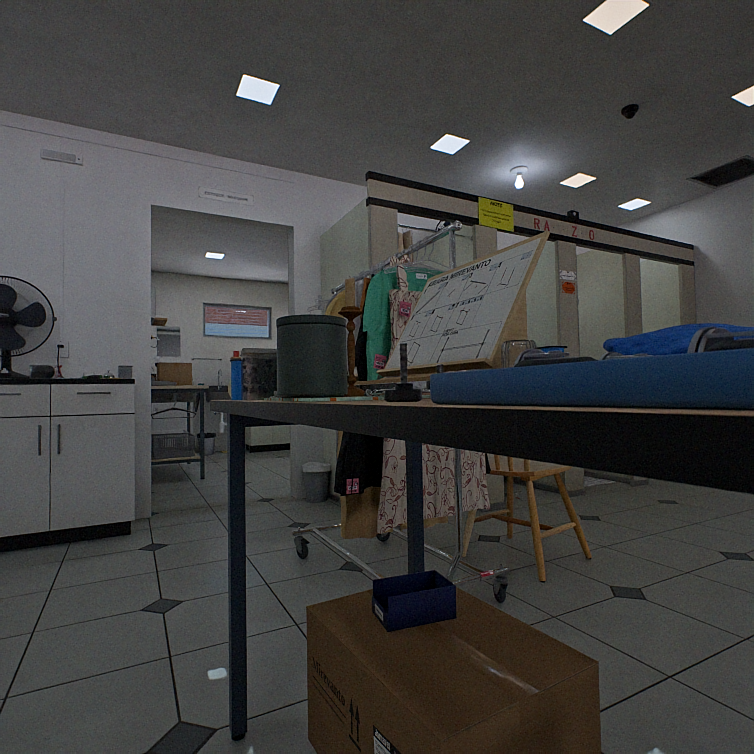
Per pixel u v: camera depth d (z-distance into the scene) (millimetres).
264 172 3576
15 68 2484
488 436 255
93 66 2480
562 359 273
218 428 6833
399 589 1082
